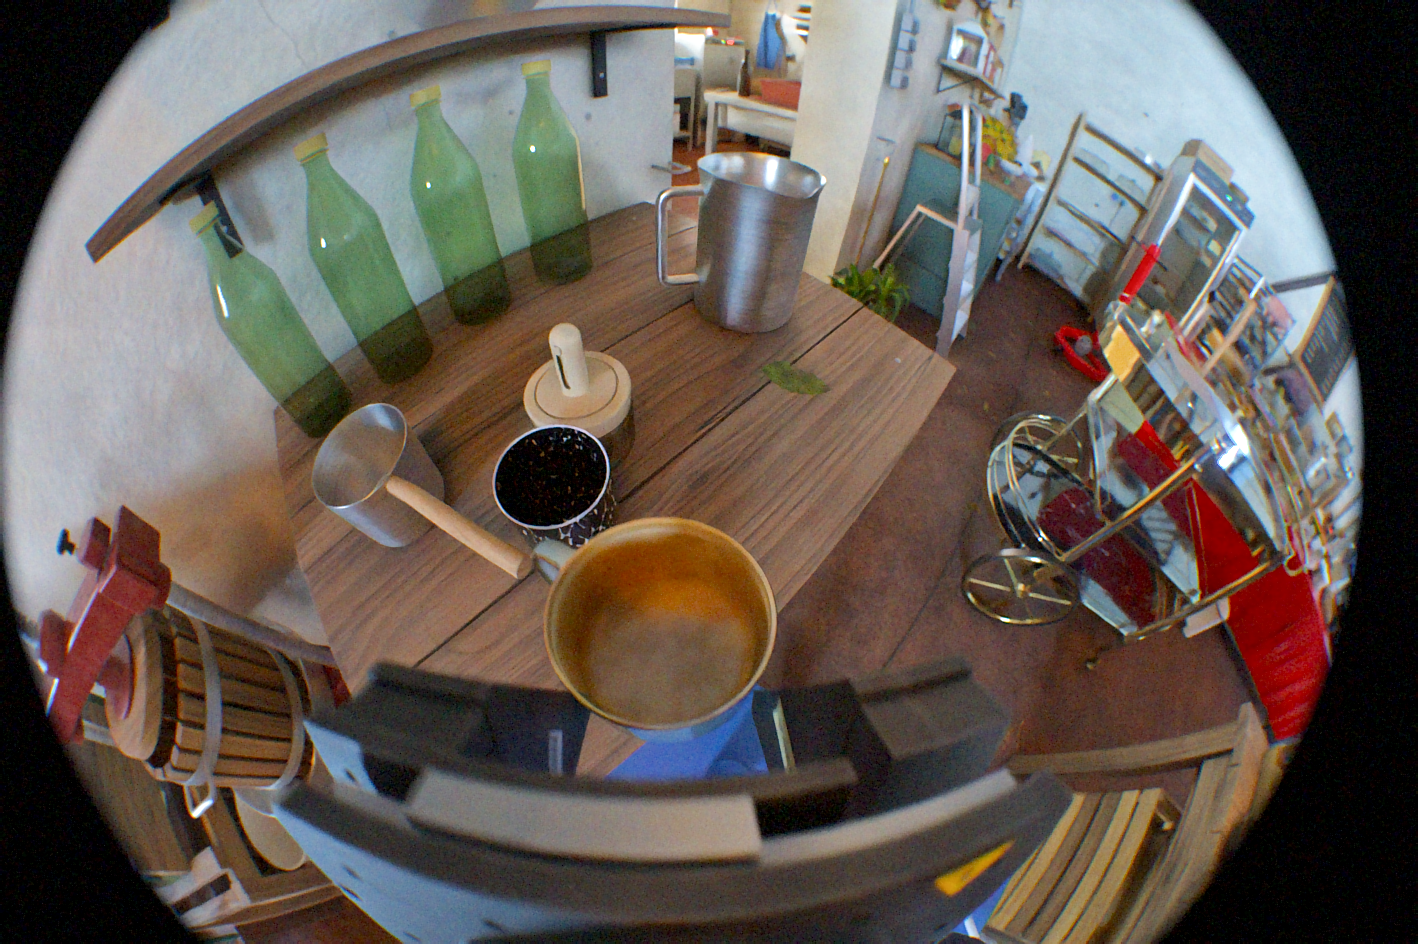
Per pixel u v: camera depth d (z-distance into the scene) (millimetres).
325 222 332
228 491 383
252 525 445
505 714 62
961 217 1150
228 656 236
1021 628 975
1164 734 575
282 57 139
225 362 307
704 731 128
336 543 302
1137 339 477
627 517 332
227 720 186
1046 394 1599
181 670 153
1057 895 229
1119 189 1454
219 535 389
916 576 1102
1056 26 897
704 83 2801
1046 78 1332
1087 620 952
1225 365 514
